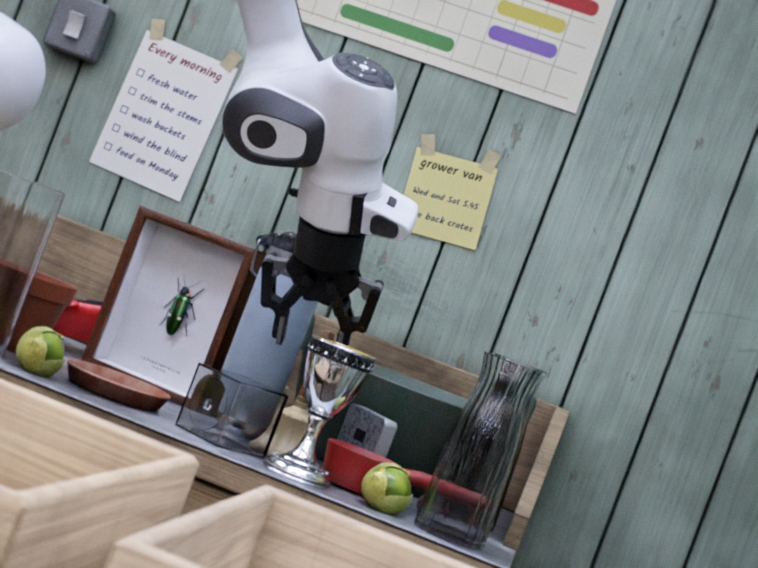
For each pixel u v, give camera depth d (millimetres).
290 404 2448
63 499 588
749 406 2396
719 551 2391
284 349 2062
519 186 2448
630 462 2570
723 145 2418
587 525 2415
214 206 2498
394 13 2478
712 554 2392
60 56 2536
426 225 2458
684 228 2418
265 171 2492
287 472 1865
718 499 2395
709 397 2403
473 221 2450
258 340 2055
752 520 2388
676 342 2570
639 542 2405
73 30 2493
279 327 1954
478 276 2448
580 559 2414
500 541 2016
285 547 780
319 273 1912
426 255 2459
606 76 2441
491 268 2447
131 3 2526
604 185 2434
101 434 793
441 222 2456
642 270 2423
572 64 2445
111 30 2528
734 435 2409
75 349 2366
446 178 2458
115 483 654
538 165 2446
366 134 1796
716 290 2409
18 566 564
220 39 2508
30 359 1913
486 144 2456
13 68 1481
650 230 2424
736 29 2423
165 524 596
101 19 2493
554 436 2125
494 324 2442
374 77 1788
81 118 2527
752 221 2408
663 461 2406
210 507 668
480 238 2450
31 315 2050
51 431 796
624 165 2432
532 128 2449
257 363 2054
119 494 664
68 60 2534
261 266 2084
